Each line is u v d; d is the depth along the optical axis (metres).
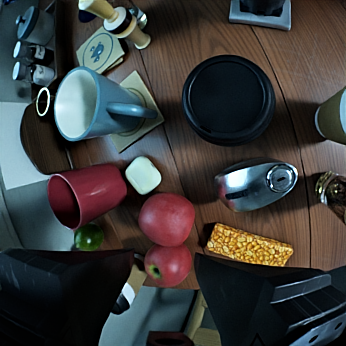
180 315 0.747
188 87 0.103
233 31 0.173
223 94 0.099
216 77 0.098
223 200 0.173
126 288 0.202
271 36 0.158
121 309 0.179
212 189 0.219
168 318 0.653
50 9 0.257
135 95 0.215
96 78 0.136
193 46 0.195
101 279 0.057
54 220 0.383
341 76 0.135
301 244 0.186
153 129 0.234
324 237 0.172
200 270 0.091
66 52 0.276
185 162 0.226
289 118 0.172
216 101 0.100
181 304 0.796
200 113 0.104
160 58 0.213
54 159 0.267
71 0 0.256
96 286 0.052
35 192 0.354
